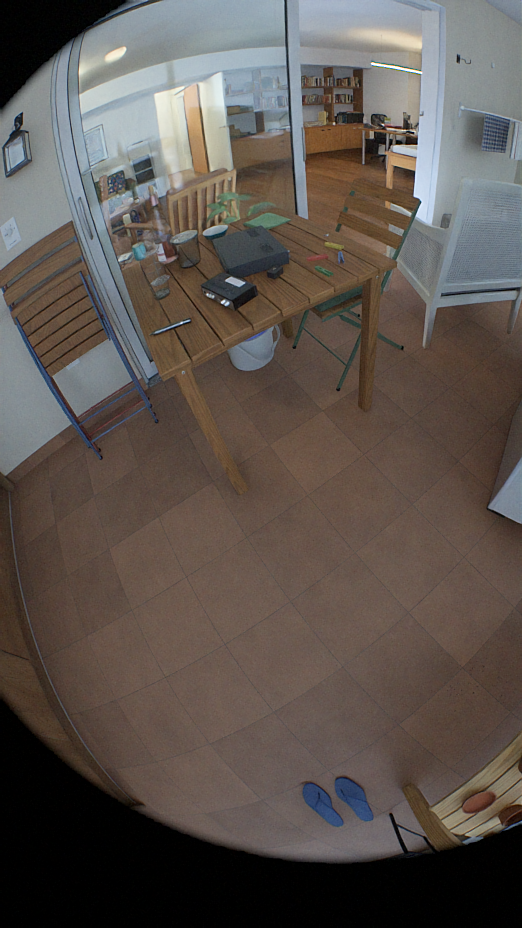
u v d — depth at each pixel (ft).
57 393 3.695
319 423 5.071
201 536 3.929
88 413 4.885
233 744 2.227
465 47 4.296
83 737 1.612
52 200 2.572
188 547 3.820
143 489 4.317
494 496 3.618
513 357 5.991
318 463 4.641
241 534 3.975
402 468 4.568
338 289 3.076
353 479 4.479
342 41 11.014
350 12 6.035
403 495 4.311
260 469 4.580
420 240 5.283
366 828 1.365
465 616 3.249
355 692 2.751
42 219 2.616
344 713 2.583
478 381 5.585
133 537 3.833
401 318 6.699
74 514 3.939
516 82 5.809
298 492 4.363
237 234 3.634
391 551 3.836
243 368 5.760
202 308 2.887
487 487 4.323
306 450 4.775
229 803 1.555
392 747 2.263
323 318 4.336
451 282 5.209
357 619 3.316
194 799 1.472
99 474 4.428
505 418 5.068
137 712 2.261
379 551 3.842
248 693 2.698
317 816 1.545
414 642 3.106
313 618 3.327
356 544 3.907
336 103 17.205
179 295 3.075
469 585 3.491
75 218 3.102
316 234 3.861
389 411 5.197
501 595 3.359
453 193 7.687
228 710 2.527
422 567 3.686
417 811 1.223
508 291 5.706
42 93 1.211
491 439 4.823
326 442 4.857
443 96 5.253
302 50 12.294
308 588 3.559
